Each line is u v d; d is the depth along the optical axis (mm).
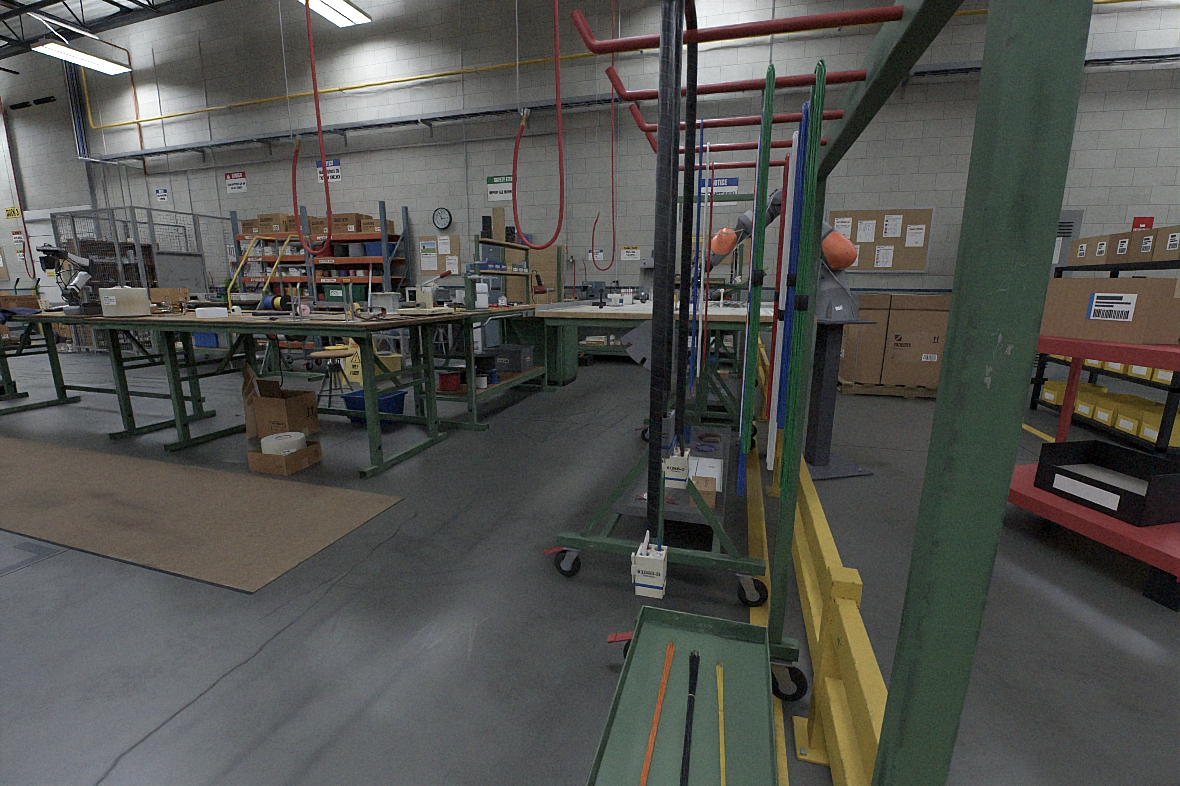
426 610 1630
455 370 3644
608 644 1480
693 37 474
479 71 7201
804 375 1094
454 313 3343
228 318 2843
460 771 1080
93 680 1303
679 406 563
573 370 5543
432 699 1274
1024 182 246
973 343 268
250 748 1122
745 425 656
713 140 6532
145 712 1209
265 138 8264
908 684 317
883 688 796
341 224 7674
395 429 3697
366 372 2699
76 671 1332
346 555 1960
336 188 8264
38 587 1706
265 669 1363
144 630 1505
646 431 3398
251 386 3475
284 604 1649
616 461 3042
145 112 9091
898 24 436
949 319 293
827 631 1059
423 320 2816
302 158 8331
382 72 7619
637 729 995
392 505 2406
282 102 8221
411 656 1424
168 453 3130
